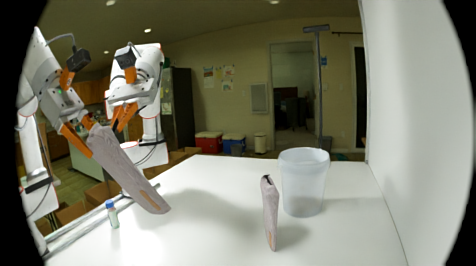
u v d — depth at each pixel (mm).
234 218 775
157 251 581
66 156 4914
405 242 438
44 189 446
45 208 436
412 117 484
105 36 3239
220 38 4570
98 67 5904
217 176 1182
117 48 4372
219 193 982
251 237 658
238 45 4446
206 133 4772
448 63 246
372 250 490
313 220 709
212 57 4732
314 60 3960
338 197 835
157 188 1046
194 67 4960
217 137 4608
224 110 4863
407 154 523
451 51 225
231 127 4875
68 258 437
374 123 1002
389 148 726
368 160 1136
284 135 5889
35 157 436
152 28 3637
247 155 4406
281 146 4863
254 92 4497
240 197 934
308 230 658
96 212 748
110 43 3790
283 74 8798
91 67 5538
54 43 2362
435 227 282
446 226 234
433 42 297
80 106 328
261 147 4360
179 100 4523
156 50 553
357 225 626
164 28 3816
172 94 4295
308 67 8337
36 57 212
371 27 876
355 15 3320
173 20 3454
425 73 370
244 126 4749
